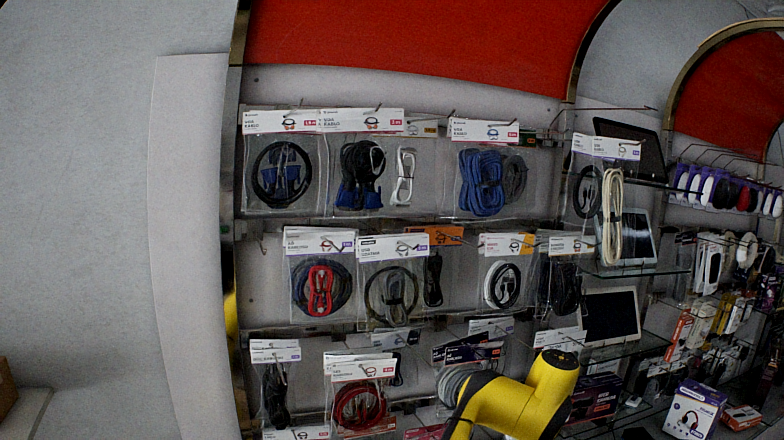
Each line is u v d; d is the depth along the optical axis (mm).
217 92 740
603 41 1064
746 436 1399
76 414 799
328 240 780
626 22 1076
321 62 785
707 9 1203
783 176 1680
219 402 928
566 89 1011
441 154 967
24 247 661
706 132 1292
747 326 1869
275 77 776
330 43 774
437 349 955
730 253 1454
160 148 728
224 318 854
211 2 679
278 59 750
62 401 776
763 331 1936
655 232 1295
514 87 964
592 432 1518
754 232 1601
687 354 1520
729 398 1713
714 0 1208
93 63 618
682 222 1380
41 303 708
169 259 800
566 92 1013
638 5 1075
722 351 1594
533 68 960
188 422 909
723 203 1121
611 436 1479
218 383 915
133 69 663
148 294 817
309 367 994
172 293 821
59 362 756
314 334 952
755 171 1535
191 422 912
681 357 1501
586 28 906
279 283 911
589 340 1176
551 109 1042
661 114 1229
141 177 744
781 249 1800
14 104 557
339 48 786
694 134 1267
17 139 587
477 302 1123
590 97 1102
